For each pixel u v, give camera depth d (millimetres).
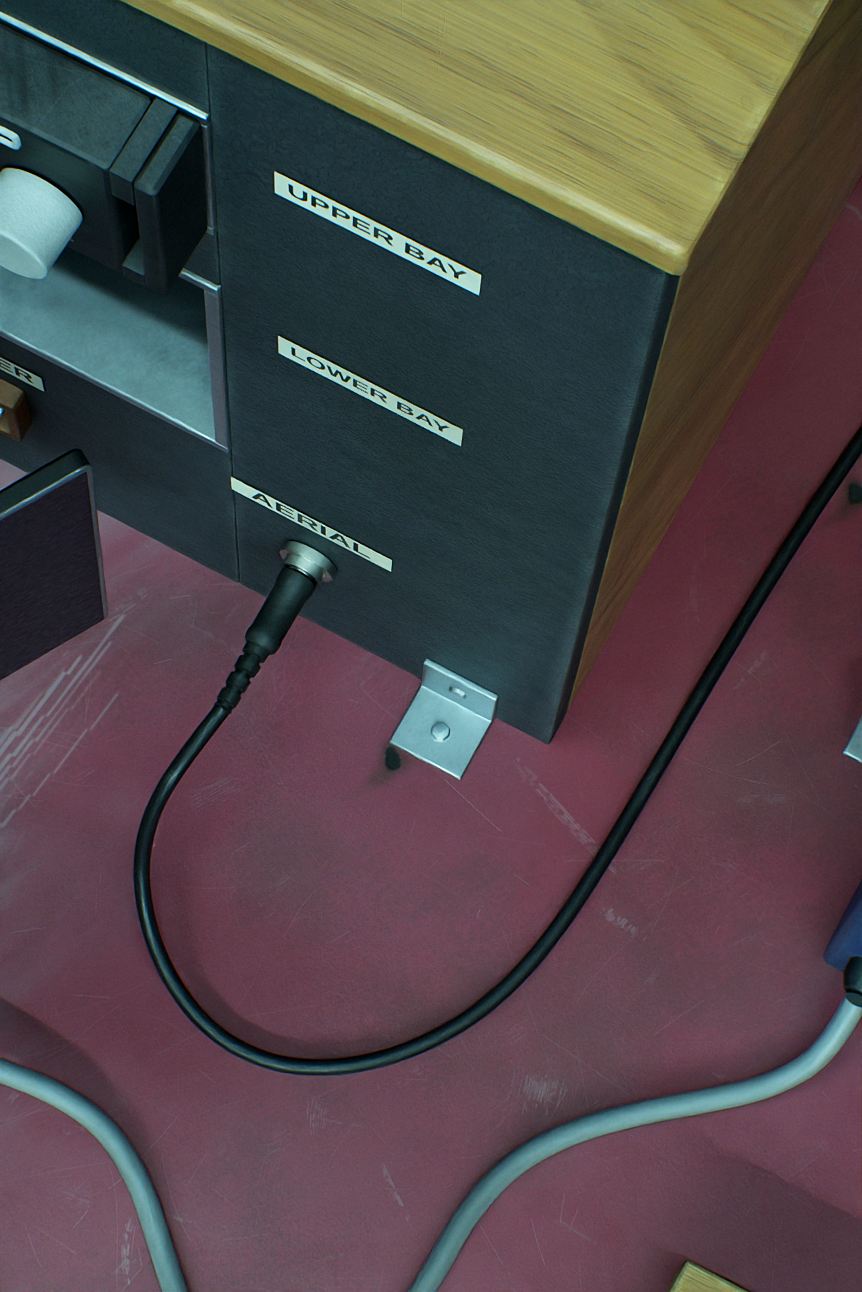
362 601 961
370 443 838
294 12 654
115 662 1000
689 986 977
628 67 653
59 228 726
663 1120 961
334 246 735
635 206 645
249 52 657
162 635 1003
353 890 982
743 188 722
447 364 765
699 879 987
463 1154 960
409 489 854
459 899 982
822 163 888
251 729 995
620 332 699
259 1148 959
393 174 685
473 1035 971
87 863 981
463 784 992
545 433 772
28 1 698
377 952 977
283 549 942
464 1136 962
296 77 656
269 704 998
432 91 650
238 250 766
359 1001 972
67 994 970
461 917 981
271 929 978
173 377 901
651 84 652
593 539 819
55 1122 959
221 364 838
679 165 647
